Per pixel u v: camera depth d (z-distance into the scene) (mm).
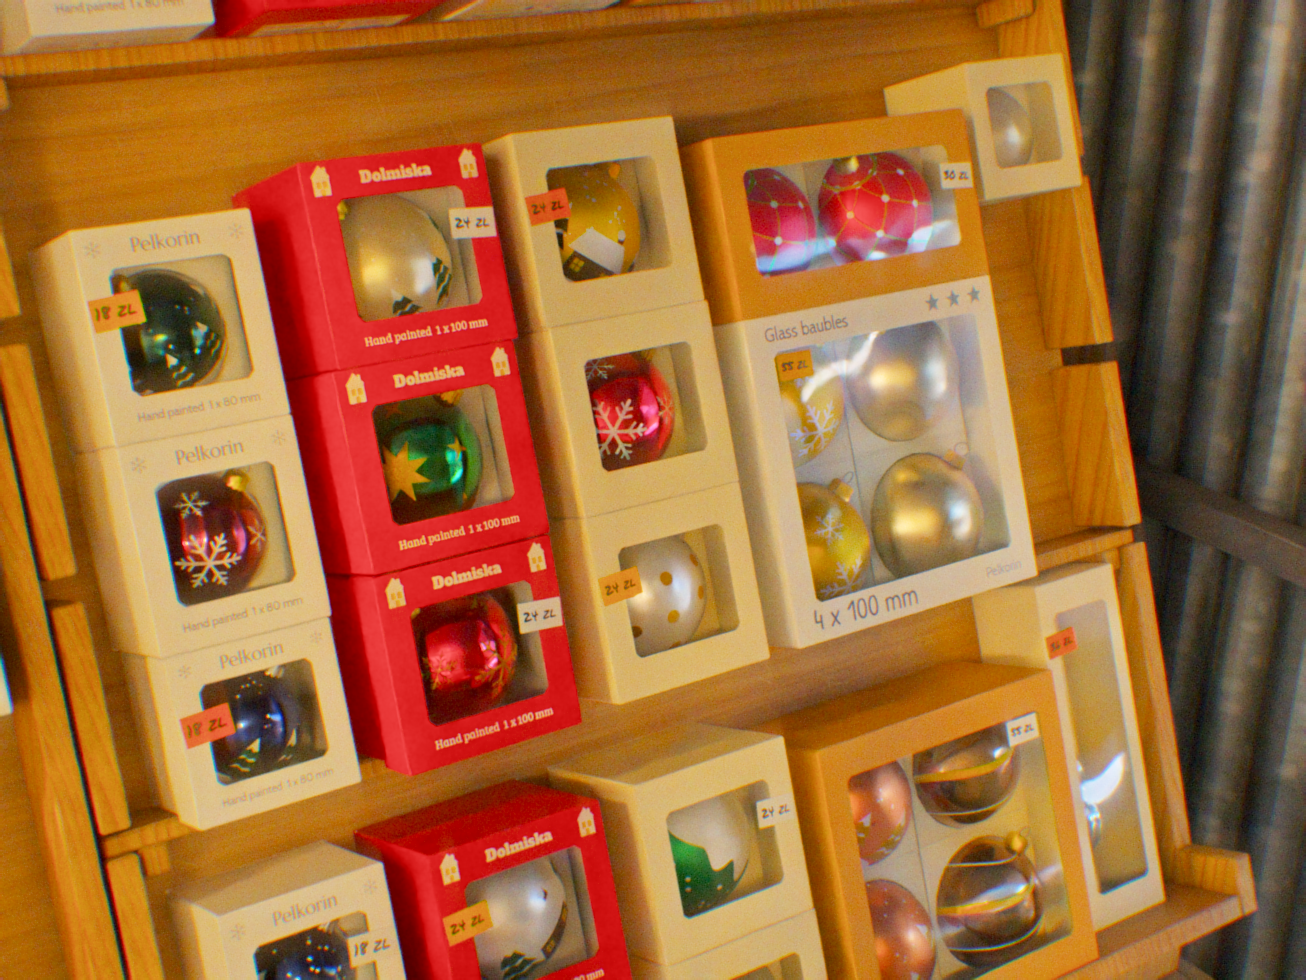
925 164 1396
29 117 1112
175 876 1155
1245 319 1860
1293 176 1758
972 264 1356
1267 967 2013
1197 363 1902
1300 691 1891
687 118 1362
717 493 1235
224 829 1172
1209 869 1516
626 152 1200
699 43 1368
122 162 1141
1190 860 1531
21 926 1105
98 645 1131
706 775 1229
